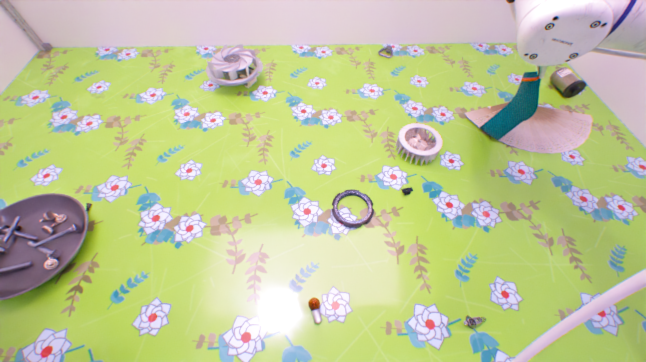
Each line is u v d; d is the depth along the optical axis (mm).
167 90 893
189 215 651
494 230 651
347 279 580
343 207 674
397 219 660
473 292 572
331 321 536
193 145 769
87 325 521
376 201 686
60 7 903
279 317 537
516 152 787
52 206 639
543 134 823
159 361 493
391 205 681
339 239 629
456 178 731
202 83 917
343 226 646
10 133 776
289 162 746
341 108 869
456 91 930
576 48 382
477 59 1037
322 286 571
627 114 852
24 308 534
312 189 700
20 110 826
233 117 834
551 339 188
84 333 513
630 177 749
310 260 600
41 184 687
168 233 625
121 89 890
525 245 633
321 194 693
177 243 613
